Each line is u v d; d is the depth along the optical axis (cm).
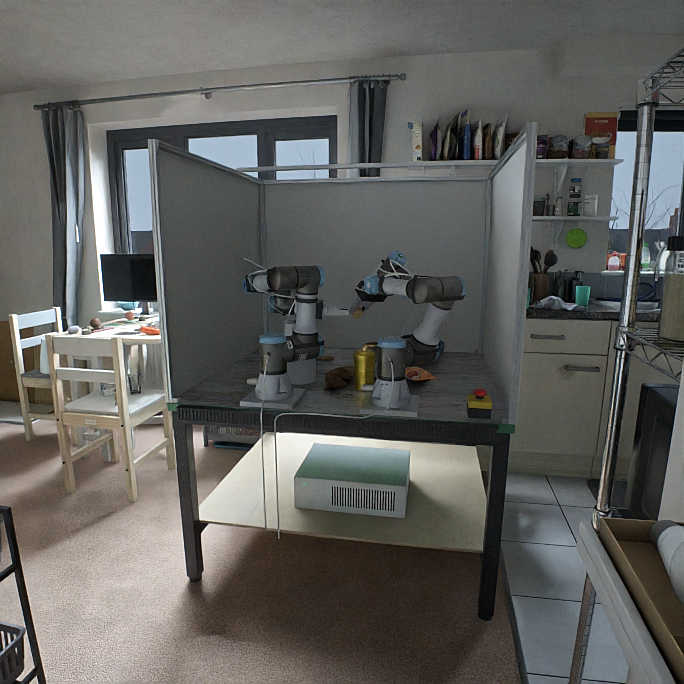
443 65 276.4
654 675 25.1
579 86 265.0
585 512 218.4
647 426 79.0
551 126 272.0
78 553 187.5
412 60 279.0
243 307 221.5
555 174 275.6
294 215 237.0
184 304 167.9
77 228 333.3
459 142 273.8
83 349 215.9
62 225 326.9
